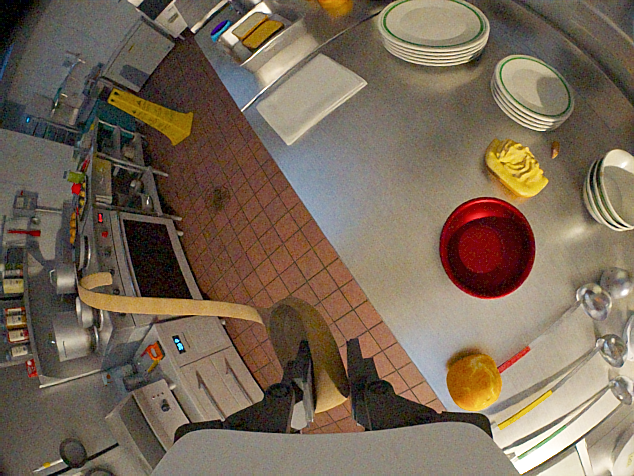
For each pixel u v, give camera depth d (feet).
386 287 1.389
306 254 4.765
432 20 1.102
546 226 1.129
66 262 2.794
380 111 1.388
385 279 1.390
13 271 1.506
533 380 1.135
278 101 1.581
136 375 3.501
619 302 0.959
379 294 1.400
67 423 1.706
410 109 1.336
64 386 2.094
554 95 0.934
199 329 4.301
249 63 1.545
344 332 4.562
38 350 1.769
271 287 4.996
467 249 1.256
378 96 1.390
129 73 6.431
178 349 3.566
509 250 1.172
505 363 1.151
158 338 3.317
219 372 4.065
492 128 1.201
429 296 1.323
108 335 2.637
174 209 6.040
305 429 4.846
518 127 1.151
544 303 1.134
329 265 4.644
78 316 2.500
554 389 1.060
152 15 4.532
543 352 1.125
